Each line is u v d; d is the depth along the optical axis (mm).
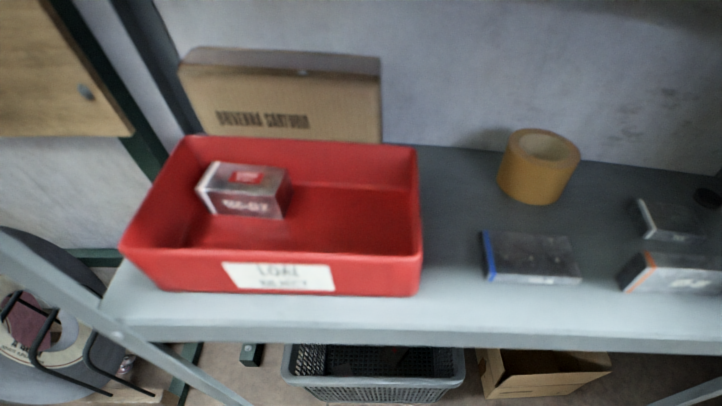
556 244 341
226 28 312
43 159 426
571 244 361
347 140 346
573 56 339
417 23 314
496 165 419
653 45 327
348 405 726
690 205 422
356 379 537
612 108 389
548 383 677
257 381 733
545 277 318
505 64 348
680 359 866
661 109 388
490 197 387
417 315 297
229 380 729
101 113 336
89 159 432
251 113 316
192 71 280
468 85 367
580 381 681
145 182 471
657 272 303
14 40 270
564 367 785
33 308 605
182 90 359
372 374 761
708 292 338
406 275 271
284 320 283
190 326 281
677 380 835
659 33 317
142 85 354
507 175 376
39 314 642
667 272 304
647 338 316
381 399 735
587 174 430
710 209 421
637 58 339
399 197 365
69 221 530
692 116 394
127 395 618
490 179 404
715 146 429
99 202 499
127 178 463
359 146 323
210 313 280
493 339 316
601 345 331
